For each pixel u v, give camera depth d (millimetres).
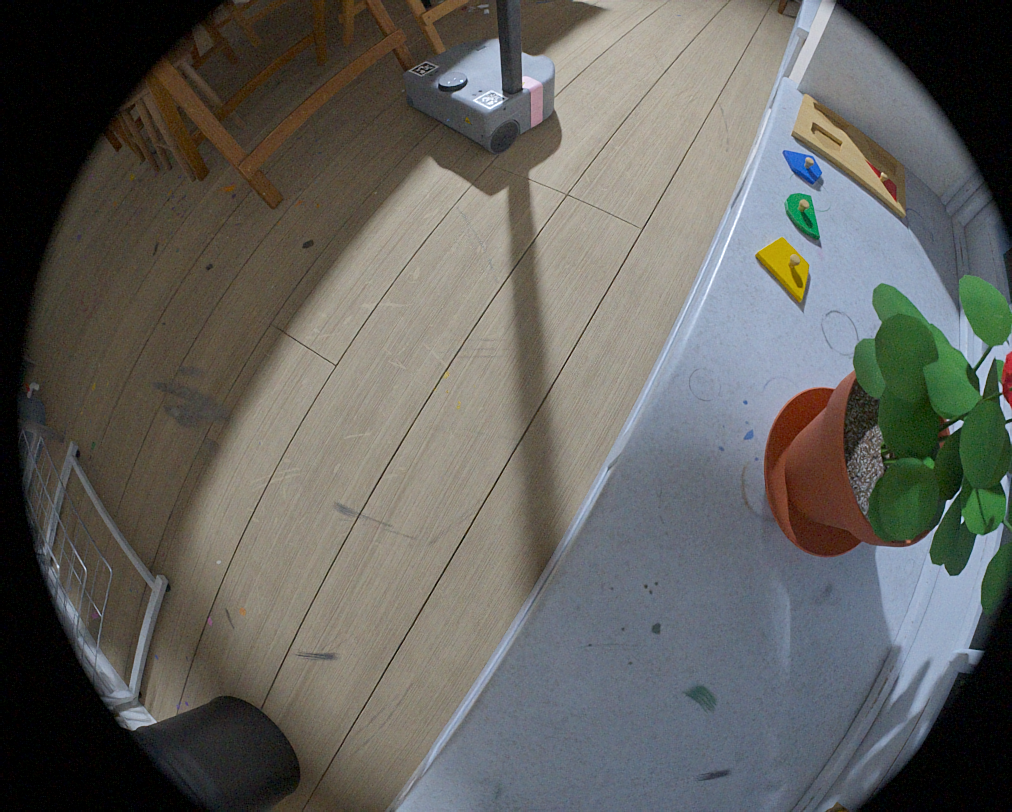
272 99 1175
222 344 933
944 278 459
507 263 963
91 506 832
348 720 735
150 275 1002
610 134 1064
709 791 319
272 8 1221
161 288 986
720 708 344
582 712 349
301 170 1060
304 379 907
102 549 803
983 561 277
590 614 372
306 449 871
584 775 331
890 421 221
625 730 343
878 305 214
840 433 269
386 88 1141
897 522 198
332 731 726
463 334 924
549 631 369
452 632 787
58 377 935
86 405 906
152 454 869
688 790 321
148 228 1055
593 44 1193
